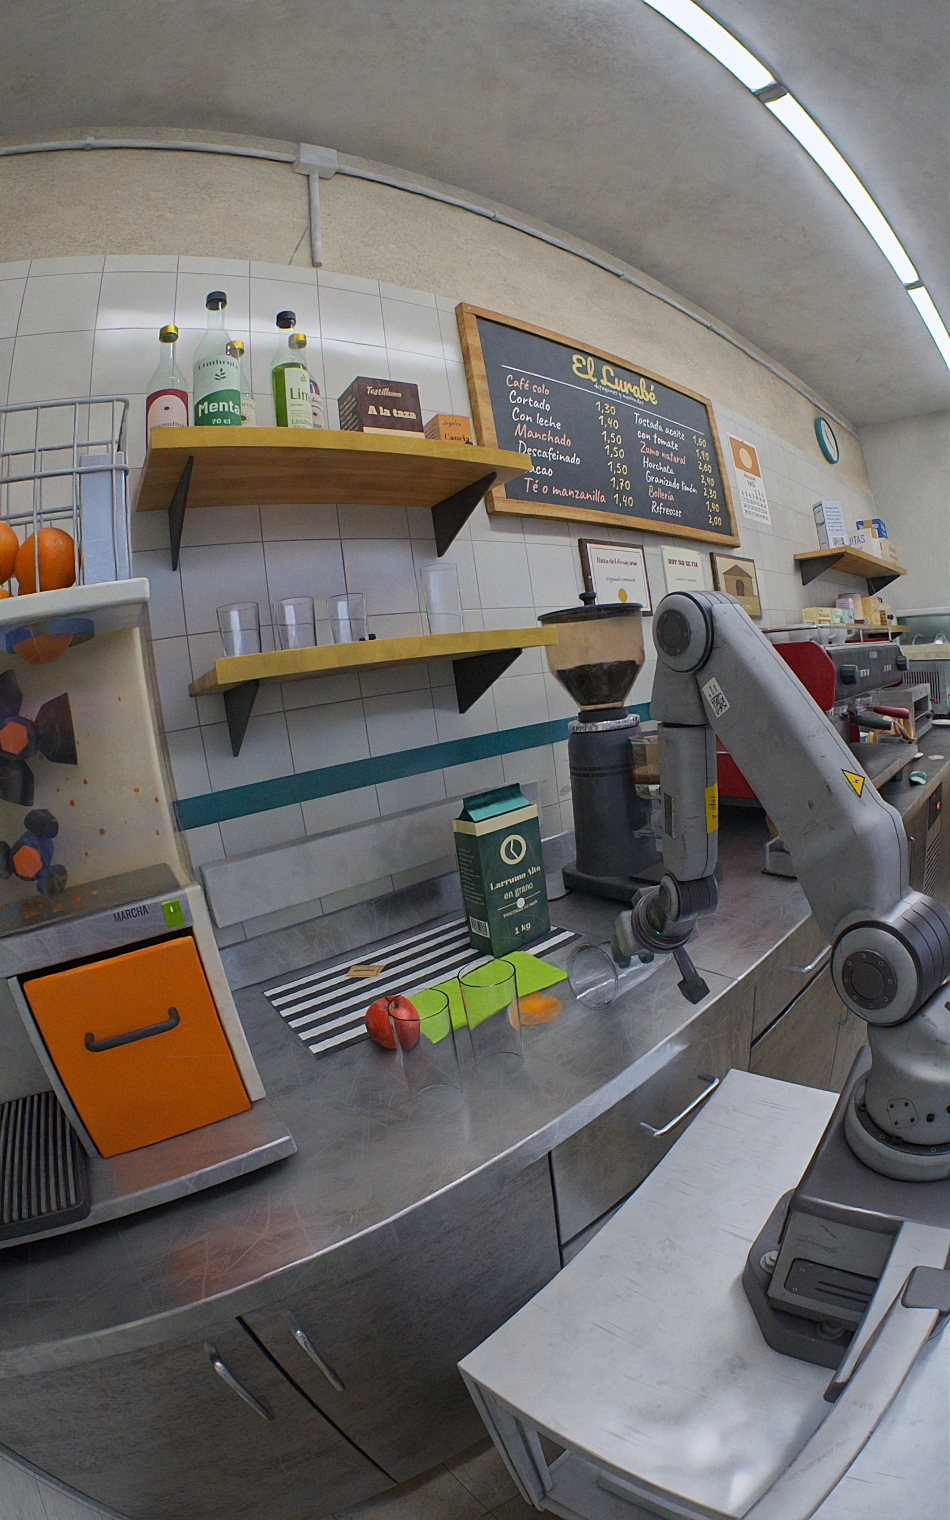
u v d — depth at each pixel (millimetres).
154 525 814
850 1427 90
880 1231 248
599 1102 591
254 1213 442
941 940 304
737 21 381
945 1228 218
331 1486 415
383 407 872
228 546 893
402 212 1005
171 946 503
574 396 1316
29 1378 233
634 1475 217
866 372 2136
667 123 798
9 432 637
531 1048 692
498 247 1180
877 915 323
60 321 640
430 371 1091
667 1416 268
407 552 1097
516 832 961
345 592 1028
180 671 866
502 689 1252
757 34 407
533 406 1237
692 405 1640
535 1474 425
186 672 872
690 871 506
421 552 1115
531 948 974
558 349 1278
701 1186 534
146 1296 323
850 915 342
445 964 958
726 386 1844
